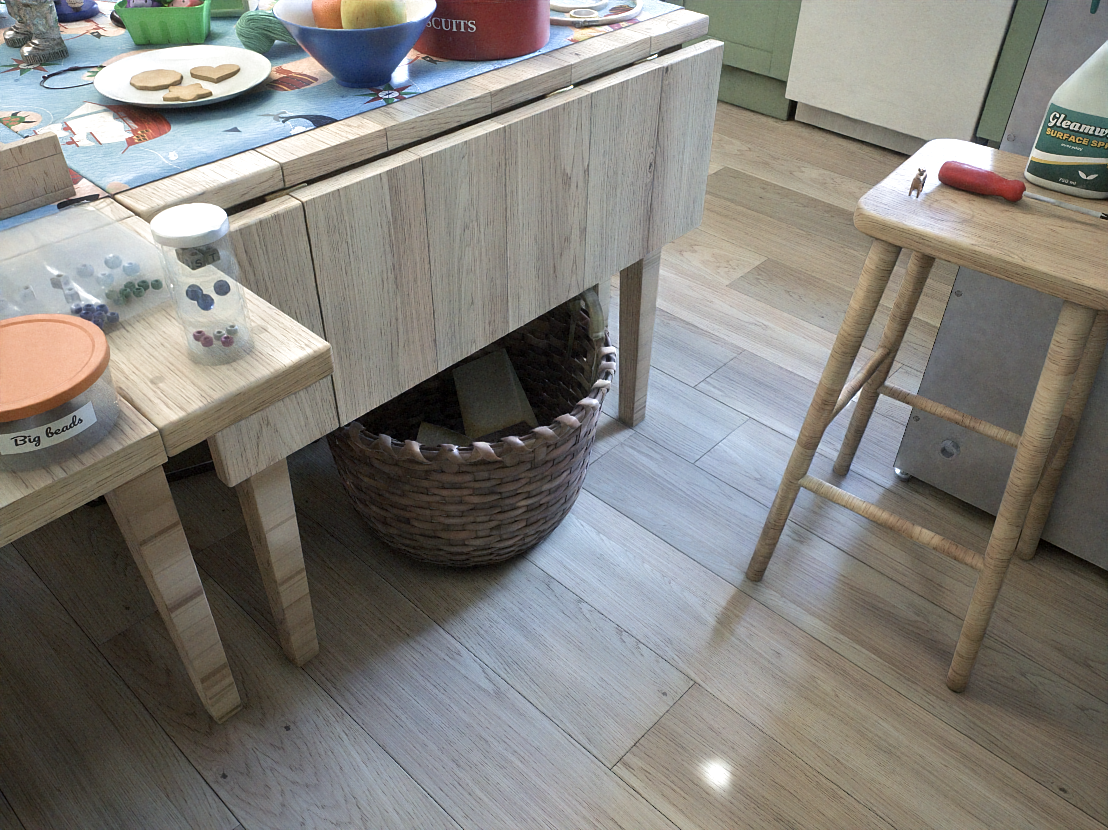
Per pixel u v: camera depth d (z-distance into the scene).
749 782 1.226
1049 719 1.306
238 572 1.498
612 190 1.328
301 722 1.287
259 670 1.352
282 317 0.721
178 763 1.236
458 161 1.080
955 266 2.304
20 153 0.822
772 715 1.305
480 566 1.514
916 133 2.667
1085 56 1.175
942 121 2.600
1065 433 1.320
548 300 1.332
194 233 0.608
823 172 2.729
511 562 1.522
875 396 1.550
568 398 1.642
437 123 1.073
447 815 1.185
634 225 1.410
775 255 2.336
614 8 1.384
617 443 1.760
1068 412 1.338
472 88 1.118
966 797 1.214
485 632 1.411
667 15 1.366
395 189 1.028
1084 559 1.503
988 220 1.083
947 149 1.244
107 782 1.214
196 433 0.637
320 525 1.584
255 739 1.265
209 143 0.975
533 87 1.163
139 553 1.061
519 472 1.318
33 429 0.560
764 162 2.779
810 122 2.981
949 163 1.139
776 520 1.409
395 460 1.289
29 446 0.566
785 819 1.187
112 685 1.329
